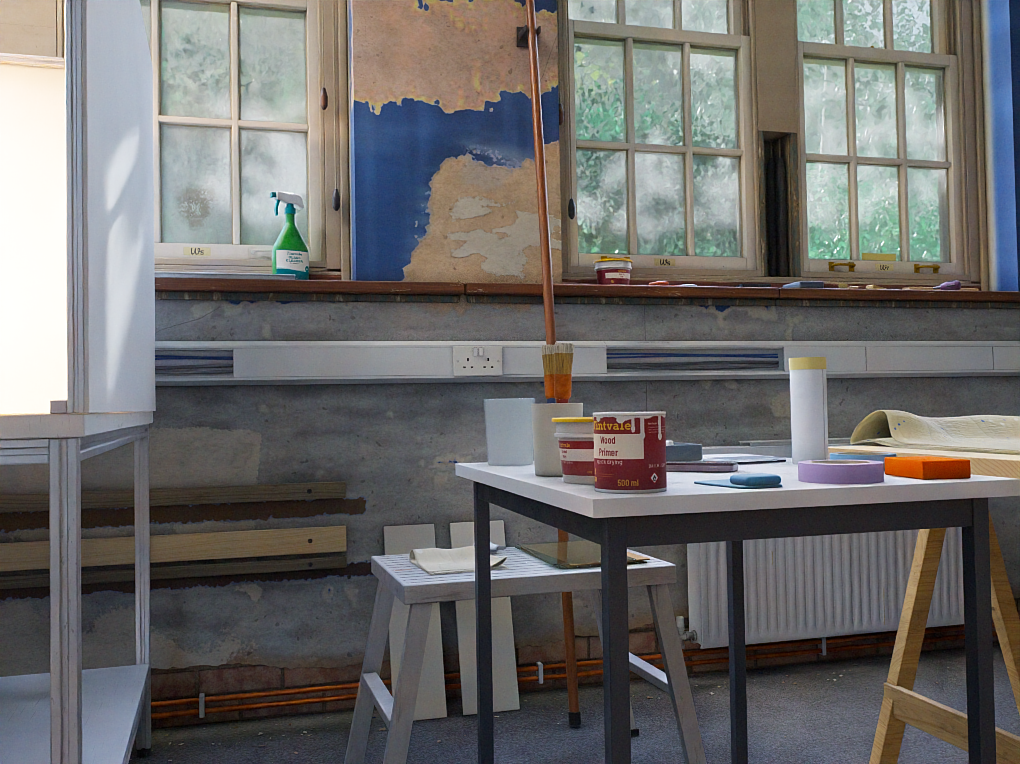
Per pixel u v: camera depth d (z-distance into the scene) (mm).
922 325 3289
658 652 3003
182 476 2636
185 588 2629
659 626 2100
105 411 1399
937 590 3141
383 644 2286
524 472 1570
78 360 1226
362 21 2807
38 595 2532
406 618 2710
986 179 3540
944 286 3326
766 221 3446
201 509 2647
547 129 2949
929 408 3287
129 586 2592
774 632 2978
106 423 1463
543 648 2902
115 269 1552
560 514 1330
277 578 2695
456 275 2859
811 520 1230
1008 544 3356
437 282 2799
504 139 2912
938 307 3293
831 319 3195
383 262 2802
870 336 3233
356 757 2268
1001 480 1274
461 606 2758
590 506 1128
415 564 2161
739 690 1929
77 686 1223
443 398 2837
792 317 3156
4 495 2496
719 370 3072
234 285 2645
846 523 1244
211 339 2668
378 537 2774
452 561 2166
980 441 1987
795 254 3337
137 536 2410
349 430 2761
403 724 1921
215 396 2666
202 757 2391
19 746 1829
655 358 3015
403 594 1932
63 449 1233
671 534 1178
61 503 1231
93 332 1275
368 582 2762
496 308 2889
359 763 2270
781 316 3145
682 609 3020
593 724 2583
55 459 1224
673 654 2106
